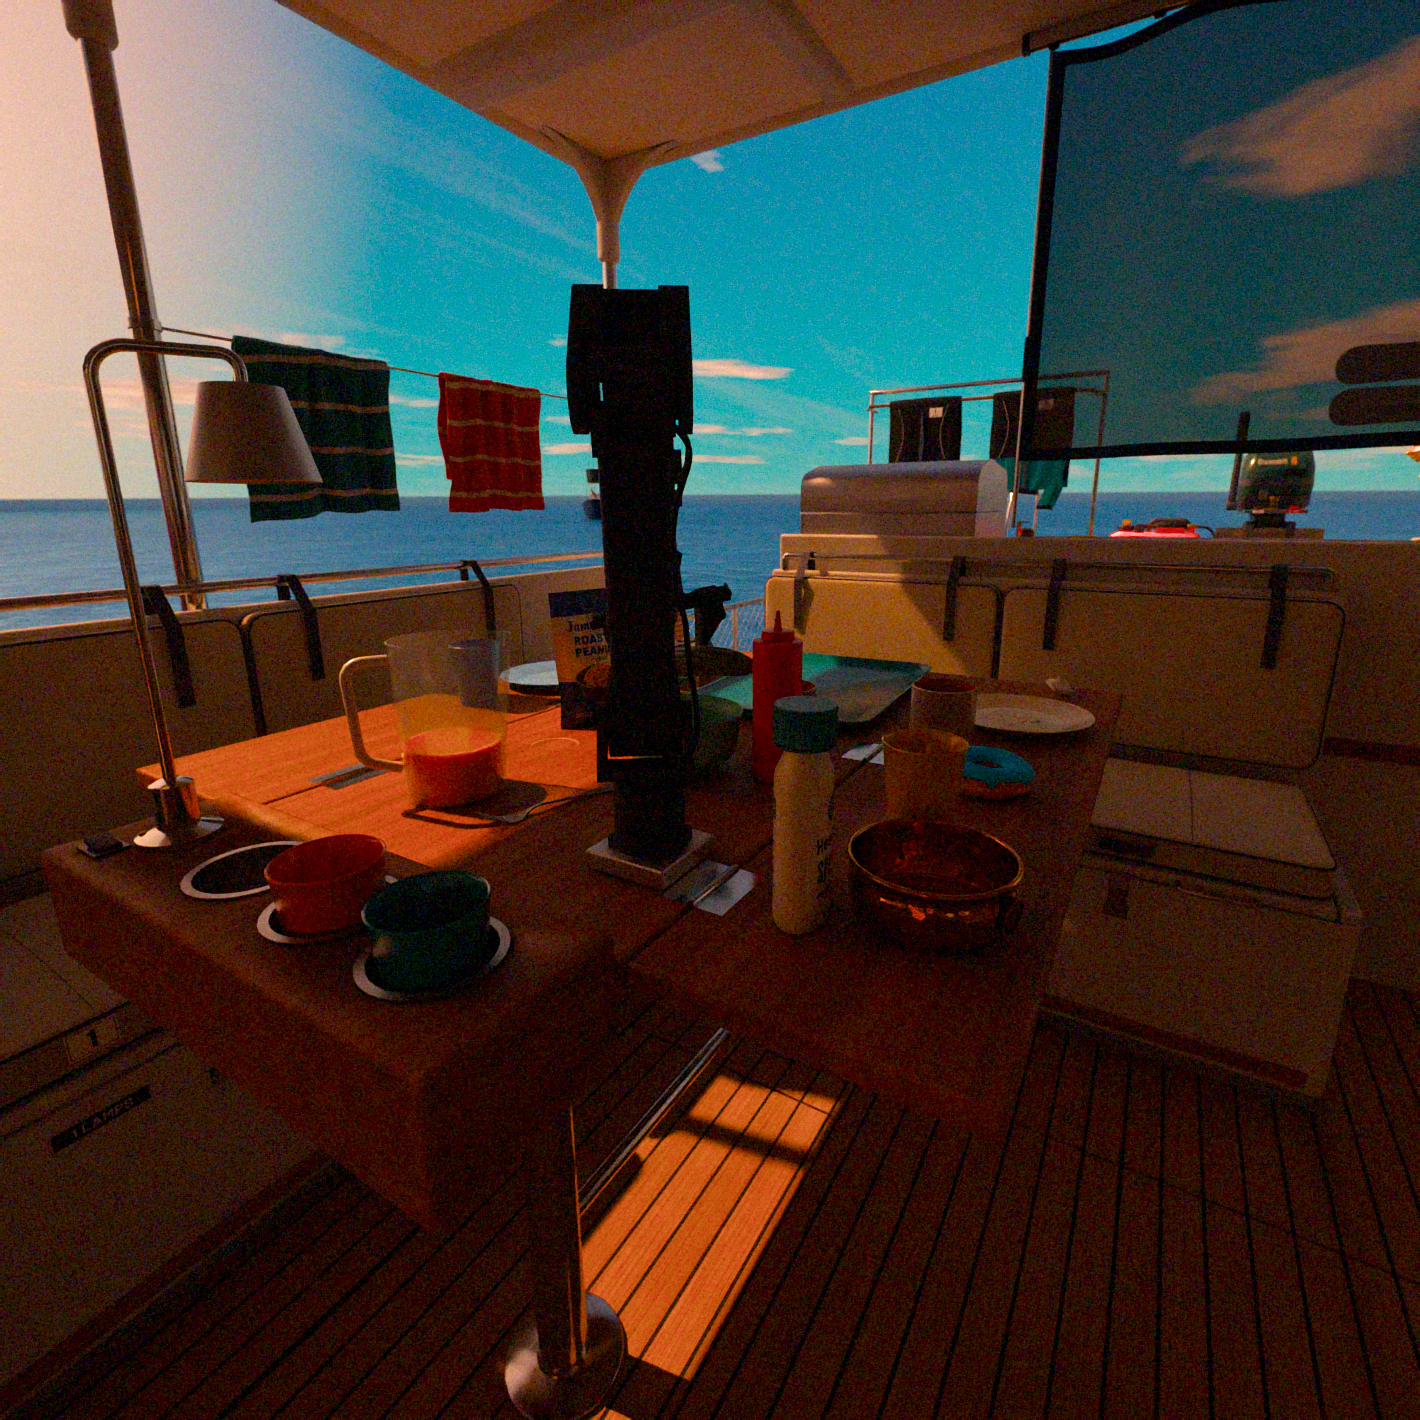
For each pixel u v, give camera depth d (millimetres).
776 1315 963
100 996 888
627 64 1705
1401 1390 876
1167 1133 1236
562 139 2031
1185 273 1533
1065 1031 1477
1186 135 1488
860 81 1780
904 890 490
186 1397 878
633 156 2128
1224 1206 1110
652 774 599
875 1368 903
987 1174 1163
